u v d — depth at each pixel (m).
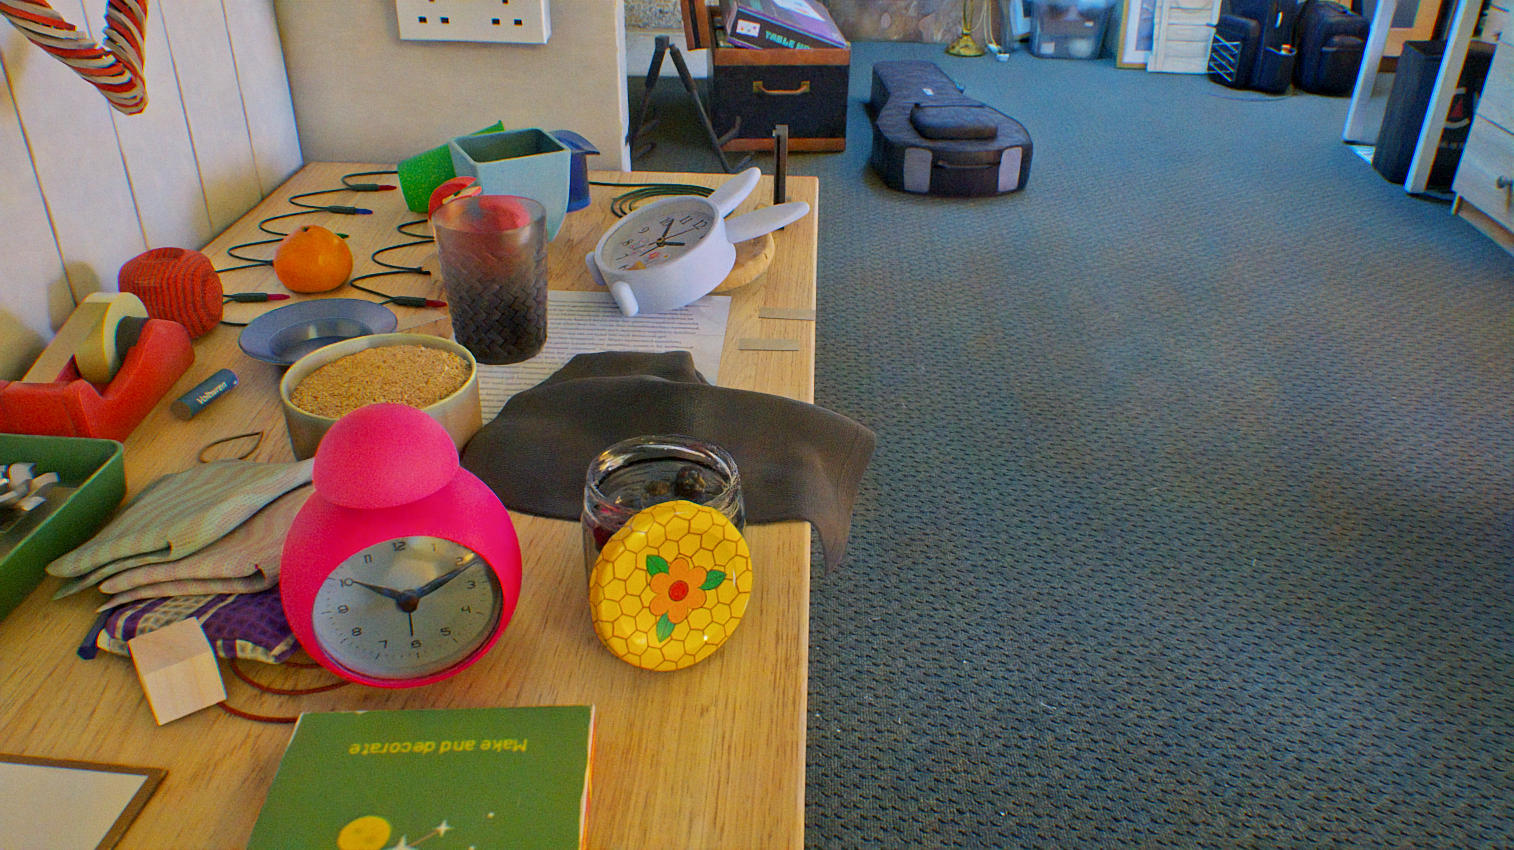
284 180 1.228
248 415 0.789
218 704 0.550
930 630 1.757
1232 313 2.771
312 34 1.207
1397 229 3.281
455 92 1.229
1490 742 1.574
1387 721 1.605
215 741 0.533
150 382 0.787
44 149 0.843
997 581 1.863
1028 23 5.278
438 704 0.555
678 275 0.905
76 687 0.561
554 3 1.179
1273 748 1.558
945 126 3.440
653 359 0.831
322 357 0.769
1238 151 3.904
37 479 0.675
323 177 1.221
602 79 1.215
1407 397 2.420
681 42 5.187
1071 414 2.336
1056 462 2.177
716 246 0.918
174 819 0.494
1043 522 2.007
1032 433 2.269
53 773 0.510
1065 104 4.392
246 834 0.488
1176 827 1.441
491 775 0.489
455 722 0.515
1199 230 3.251
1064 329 2.680
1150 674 1.680
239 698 0.557
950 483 2.110
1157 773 1.517
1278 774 1.519
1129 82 4.700
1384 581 1.878
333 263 0.948
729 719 0.550
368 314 0.884
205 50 1.060
